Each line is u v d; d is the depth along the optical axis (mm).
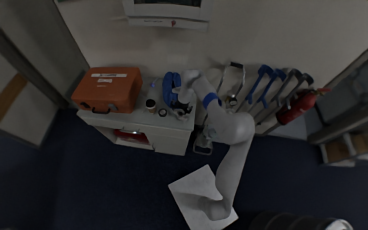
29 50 873
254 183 1456
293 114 959
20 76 918
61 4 439
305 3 362
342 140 1502
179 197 792
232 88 1022
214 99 389
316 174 1544
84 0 450
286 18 459
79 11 501
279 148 1698
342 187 1450
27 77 976
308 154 1692
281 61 698
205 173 875
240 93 1059
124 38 696
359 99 1221
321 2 326
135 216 1205
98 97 698
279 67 743
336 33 413
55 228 990
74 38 661
